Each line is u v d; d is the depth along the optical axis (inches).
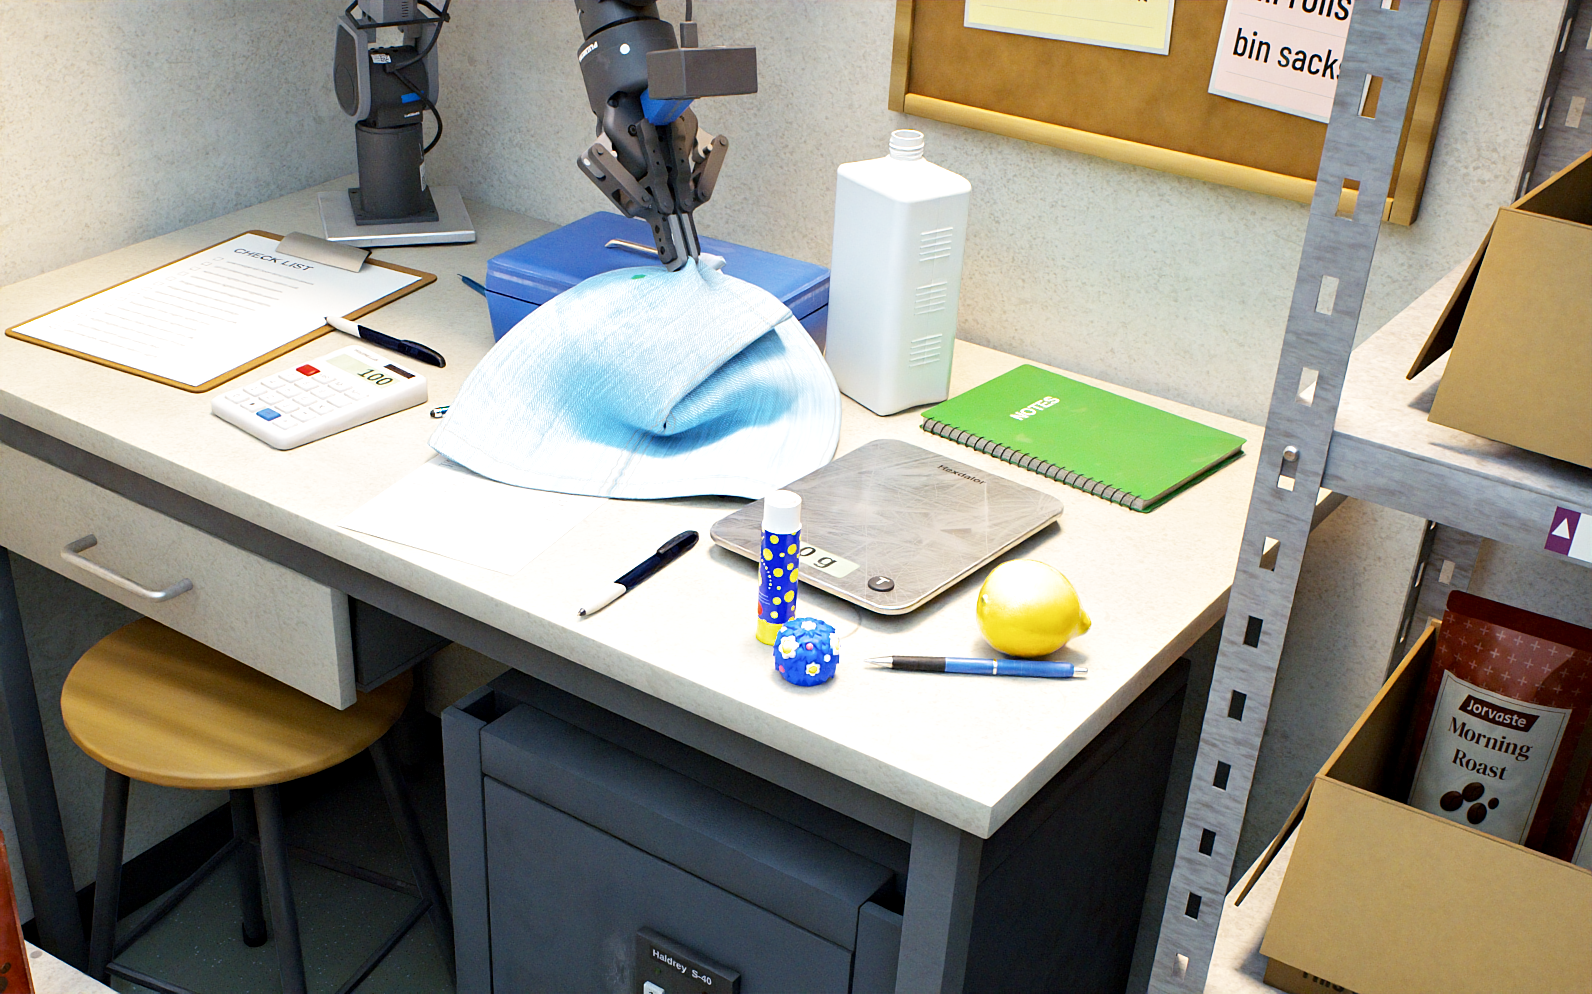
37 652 75.46
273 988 80.69
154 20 69.47
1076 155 60.48
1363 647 61.91
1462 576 57.92
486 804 57.51
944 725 45.33
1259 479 41.29
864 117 64.54
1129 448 57.37
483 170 76.16
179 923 84.08
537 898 58.03
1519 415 38.21
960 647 48.35
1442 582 59.30
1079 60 58.55
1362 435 39.69
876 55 63.24
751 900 52.07
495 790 56.93
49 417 59.05
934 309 58.58
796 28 64.63
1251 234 58.14
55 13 66.11
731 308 56.26
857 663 47.57
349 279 68.23
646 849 53.85
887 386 59.29
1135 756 59.18
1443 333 40.52
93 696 65.75
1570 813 52.25
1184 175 57.88
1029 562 47.02
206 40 71.63
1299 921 46.45
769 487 54.78
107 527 62.13
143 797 83.07
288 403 58.08
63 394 59.79
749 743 48.17
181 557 60.27
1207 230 58.93
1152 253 60.37
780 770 47.91
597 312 56.14
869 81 63.82
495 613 50.15
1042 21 58.62
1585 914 42.89
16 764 72.70
